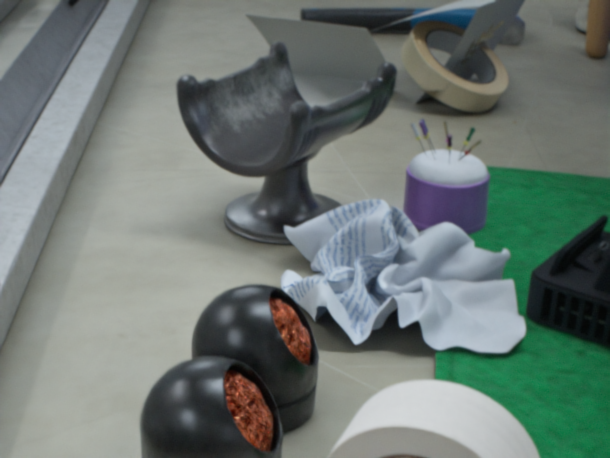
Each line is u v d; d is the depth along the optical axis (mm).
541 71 1225
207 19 1413
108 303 756
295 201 836
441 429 454
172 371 552
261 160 798
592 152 1003
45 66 1146
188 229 854
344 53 1109
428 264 767
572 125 1067
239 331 598
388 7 1475
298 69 1181
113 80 1168
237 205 867
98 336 719
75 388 668
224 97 823
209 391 534
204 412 531
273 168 771
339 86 1153
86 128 1004
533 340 701
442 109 1098
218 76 1192
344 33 1058
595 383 659
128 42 1281
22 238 766
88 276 790
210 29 1368
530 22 1426
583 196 901
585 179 933
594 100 1140
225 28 1371
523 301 744
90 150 1004
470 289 735
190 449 534
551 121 1075
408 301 695
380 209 750
